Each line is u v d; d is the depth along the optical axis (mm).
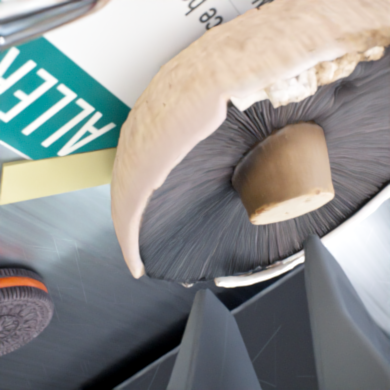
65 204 252
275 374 337
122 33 200
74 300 308
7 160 222
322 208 257
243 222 245
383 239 408
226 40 184
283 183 207
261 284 382
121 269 305
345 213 263
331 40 176
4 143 215
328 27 179
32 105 207
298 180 207
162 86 190
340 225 264
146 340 374
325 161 215
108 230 277
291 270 385
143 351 383
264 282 382
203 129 175
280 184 207
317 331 142
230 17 214
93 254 286
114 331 349
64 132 222
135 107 200
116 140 235
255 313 350
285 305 346
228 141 201
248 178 213
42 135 218
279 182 208
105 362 373
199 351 164
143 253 216
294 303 344
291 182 207
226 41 183
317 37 177
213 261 247
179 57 192
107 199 261
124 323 347
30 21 102
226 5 209
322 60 174
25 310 270
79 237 272
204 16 209
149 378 361
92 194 255
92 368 372
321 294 149
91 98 215
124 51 206
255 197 212
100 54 203
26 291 262
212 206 229
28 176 229
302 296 344
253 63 176
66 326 323
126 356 379
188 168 197
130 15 197
